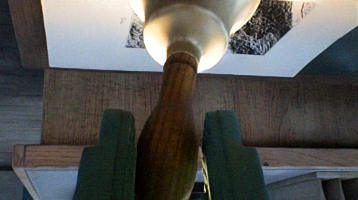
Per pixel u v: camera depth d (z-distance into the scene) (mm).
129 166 134
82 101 765
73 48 581
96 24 521
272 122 850
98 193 122
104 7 483
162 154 162
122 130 148
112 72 722
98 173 129
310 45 606
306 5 497
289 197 980
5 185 6095
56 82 763
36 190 990
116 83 791
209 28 215
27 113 3644
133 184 130
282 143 843
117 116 154
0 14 2043
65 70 773
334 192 894
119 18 509
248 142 825
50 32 535
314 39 588
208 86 837
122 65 633
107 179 127
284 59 650
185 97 190
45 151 706
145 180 158
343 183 939
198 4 212
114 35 552
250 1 253
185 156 165
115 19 511
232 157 137
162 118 175
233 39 577
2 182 6096
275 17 522
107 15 501
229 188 127
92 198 121
